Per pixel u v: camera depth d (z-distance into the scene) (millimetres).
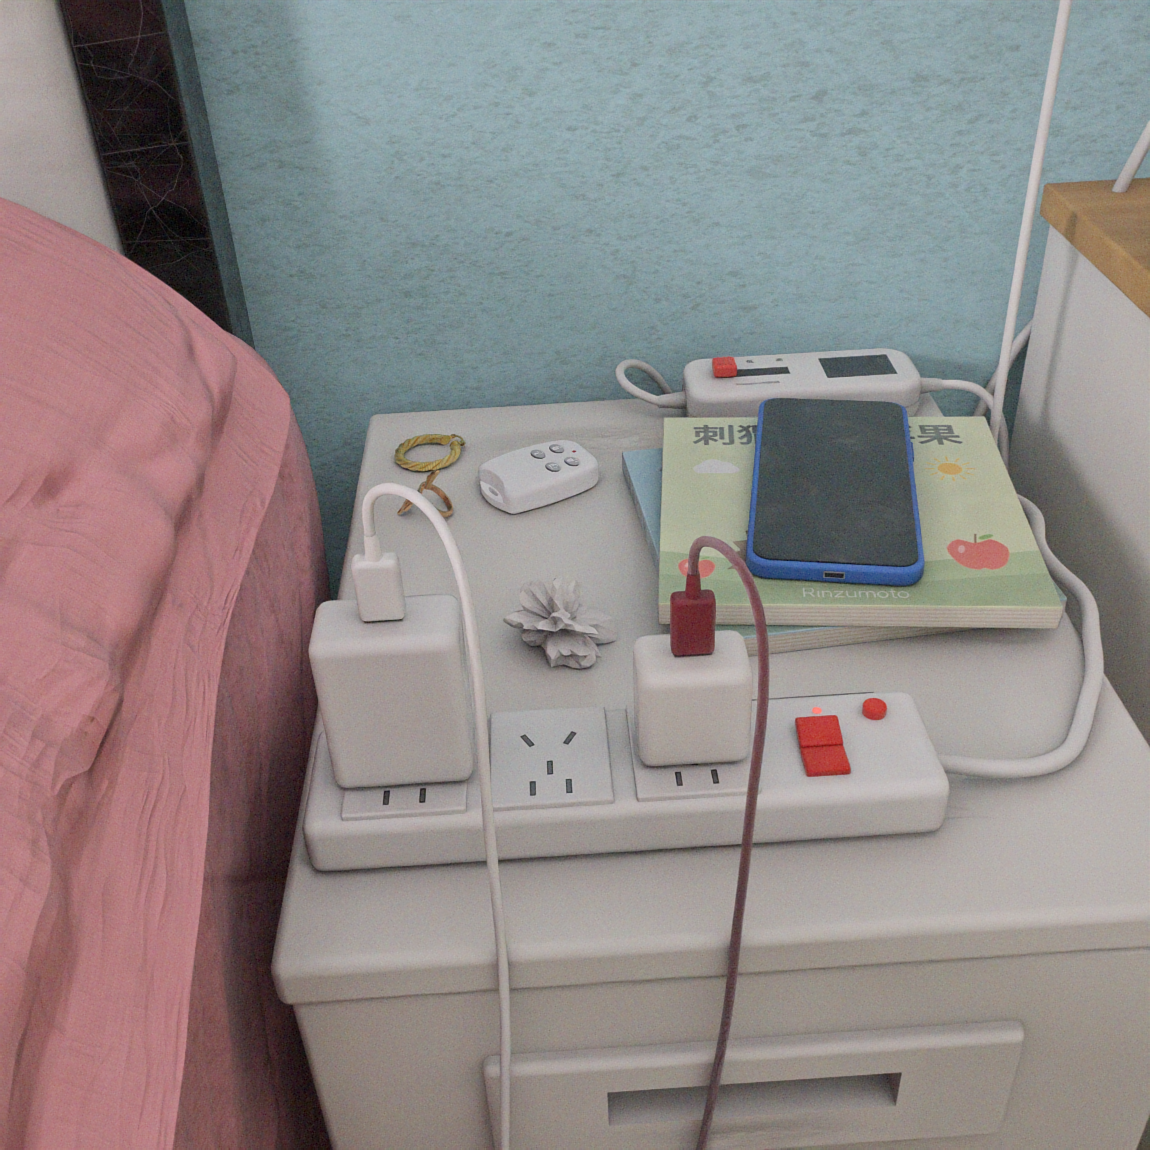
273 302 729
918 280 740
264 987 537
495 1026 449
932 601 532
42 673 328
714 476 624
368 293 729
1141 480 610
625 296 737
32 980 275
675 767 449
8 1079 256
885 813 445
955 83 676
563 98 671
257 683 521
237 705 496
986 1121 487
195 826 356
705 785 441
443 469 690
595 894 440
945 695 518
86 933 307
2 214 452
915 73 672
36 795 302
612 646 555
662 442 704
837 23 656
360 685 417
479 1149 494
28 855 288
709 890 440
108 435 407
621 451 698
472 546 626
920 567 538
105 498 387
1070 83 679
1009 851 448
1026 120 689
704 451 645
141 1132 281
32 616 337
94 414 406
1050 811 463
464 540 630
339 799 446
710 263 728
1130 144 700
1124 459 626
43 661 330
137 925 319
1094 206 655
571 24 650
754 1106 480
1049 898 430
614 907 435
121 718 362
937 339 762
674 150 690
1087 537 675
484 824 397
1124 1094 493
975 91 679
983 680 525
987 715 507
